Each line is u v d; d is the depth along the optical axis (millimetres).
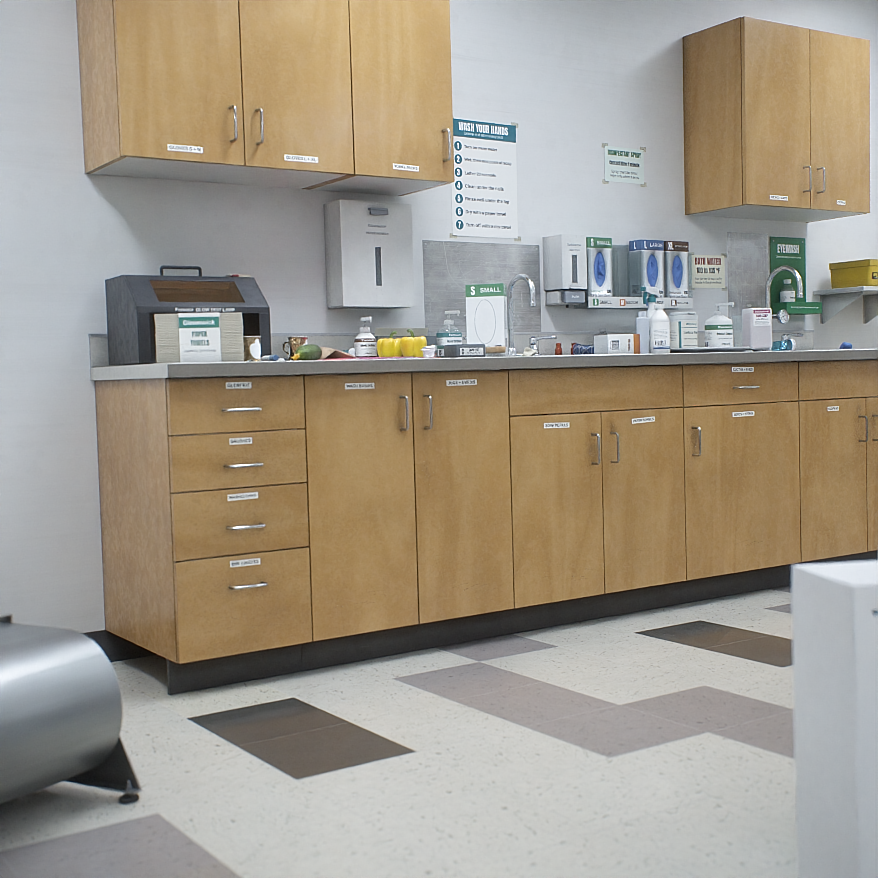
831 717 1849
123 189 3754
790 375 4586
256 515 3380
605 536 4097
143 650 3826
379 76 3866
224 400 3317
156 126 3466
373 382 3577
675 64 5026
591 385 4044
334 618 3527
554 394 3958
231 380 3327
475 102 4476
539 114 4642
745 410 4457
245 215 3981
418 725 2983
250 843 2262
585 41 4757
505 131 4552
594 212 4808
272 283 4041
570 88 4722
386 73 3880
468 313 4010
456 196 4438
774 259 5384
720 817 2326
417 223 4350
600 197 4823
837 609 1815
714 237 5181
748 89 4795
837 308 5501
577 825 2303
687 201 5064
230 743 2883
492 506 3831
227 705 3220
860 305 5726
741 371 4439
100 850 2254
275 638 3423
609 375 4087
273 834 2302
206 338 3352
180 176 3779
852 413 4792
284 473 3424
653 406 4203
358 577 3567
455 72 4423
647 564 4207
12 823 2409
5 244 3565
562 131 4706
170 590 3291
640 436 4173
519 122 4590
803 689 1938
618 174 4869
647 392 4185
